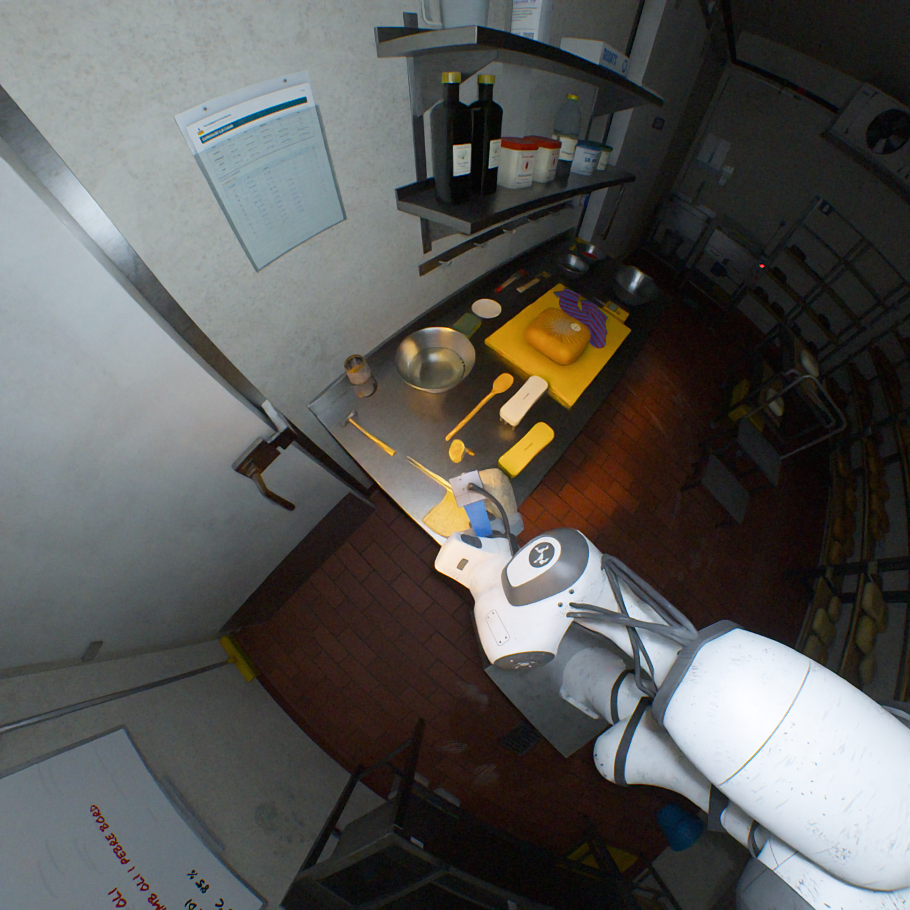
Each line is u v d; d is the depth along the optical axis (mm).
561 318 865
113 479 304
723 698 92
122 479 324
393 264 672
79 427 212
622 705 364
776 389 1374
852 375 1273
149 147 117
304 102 209
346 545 1549
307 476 872
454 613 1428
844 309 1087
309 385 753
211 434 477
